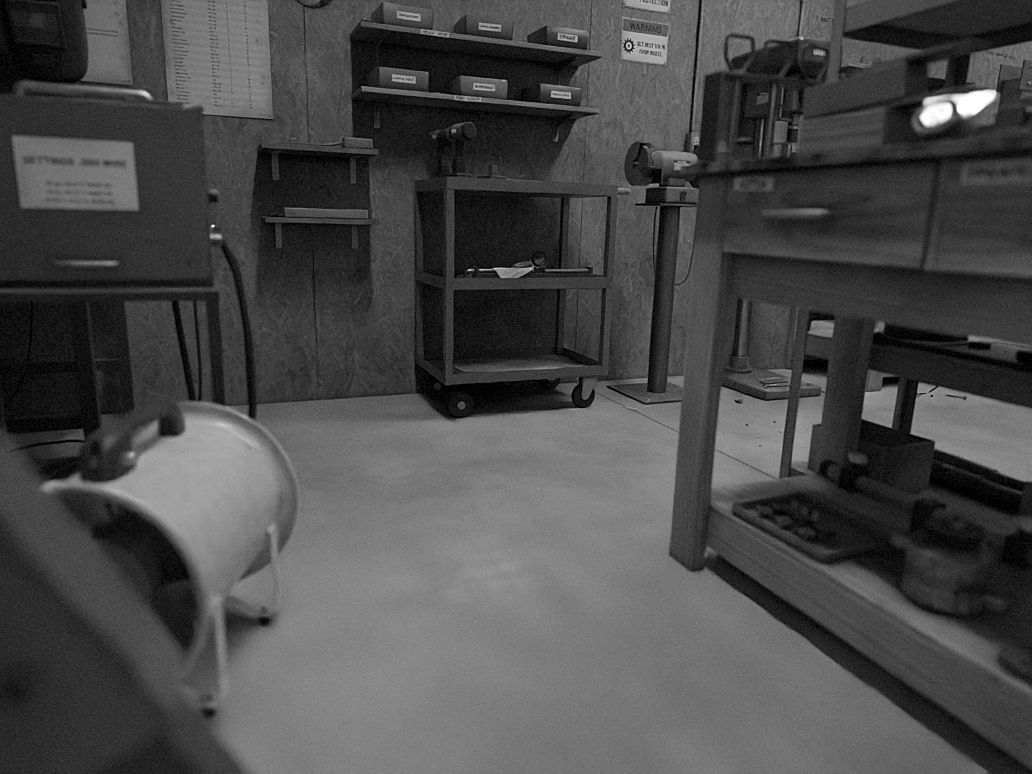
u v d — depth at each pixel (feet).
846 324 5.644
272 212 9.236
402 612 4.725
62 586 1.393
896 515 5.214
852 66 11.342
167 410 3.985
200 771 1.610
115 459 3.407
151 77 8.411
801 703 3.936
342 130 9.339
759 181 4.421
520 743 3.576
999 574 4.361
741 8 11.163
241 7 8.589
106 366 8.506
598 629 4.593
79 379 6.155
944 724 3.801
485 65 9.856
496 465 7.579
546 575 5.270
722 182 4.765
